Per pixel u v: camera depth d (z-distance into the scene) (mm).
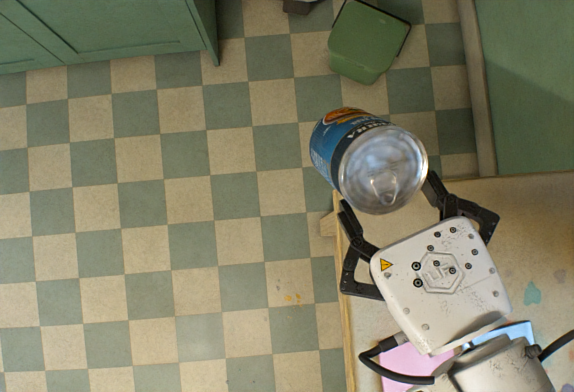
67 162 1623
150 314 1604
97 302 1604
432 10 1654
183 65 1639
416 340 387
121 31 1314
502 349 366
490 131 1517
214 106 1634
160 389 1594
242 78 1639
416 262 399
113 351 1598
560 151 1142
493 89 1485
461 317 380
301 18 1649
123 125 1629
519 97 1322
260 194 1623
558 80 1112
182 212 1619
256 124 1633
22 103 1630
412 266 398
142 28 1311
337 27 1444
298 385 1599
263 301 1609
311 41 1646
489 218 427
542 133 1220
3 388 1589
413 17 1653
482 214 429
